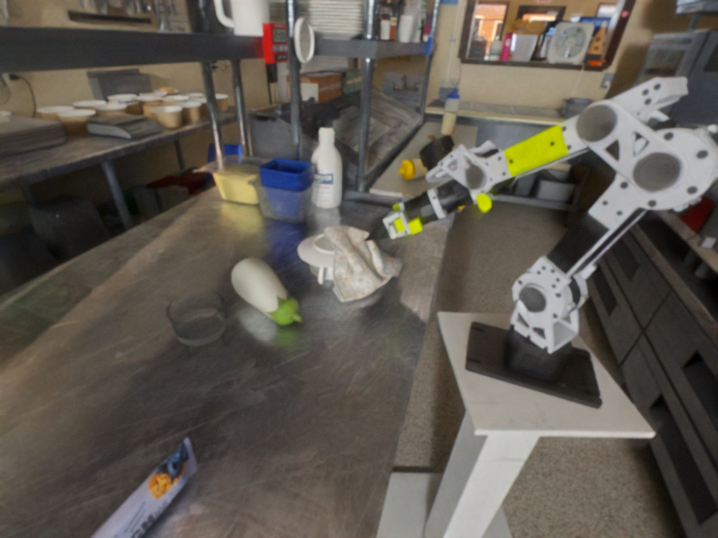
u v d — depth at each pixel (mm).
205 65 960
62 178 2022
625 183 409
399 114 1786
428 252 851
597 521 1180
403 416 477
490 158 548
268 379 520
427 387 1612
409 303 683
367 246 745
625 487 1275
